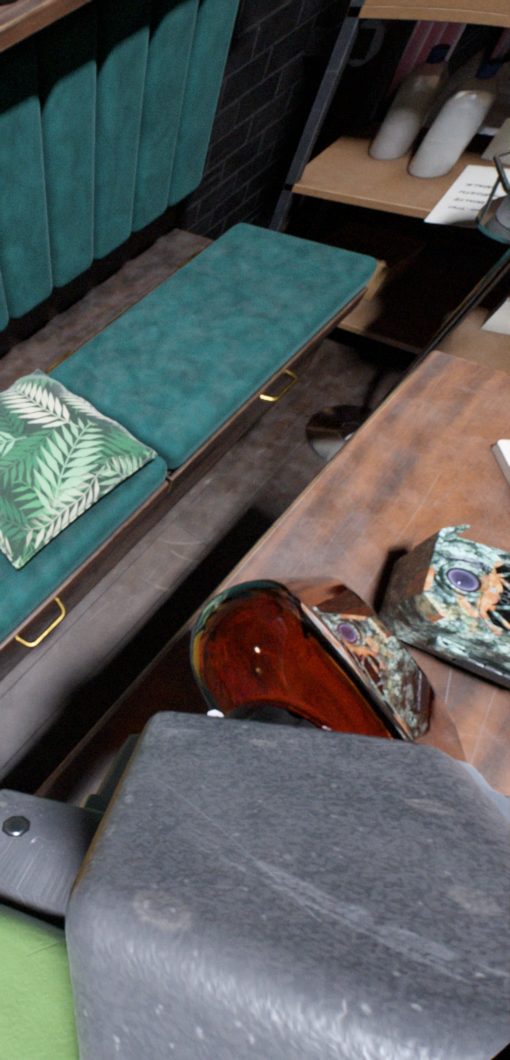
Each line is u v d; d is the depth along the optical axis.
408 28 1.236
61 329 1.269
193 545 1.264
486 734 0.364
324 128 1.807
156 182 1.144
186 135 1.124
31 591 0.793
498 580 0.362
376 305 1.471
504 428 0.497
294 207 2.024
